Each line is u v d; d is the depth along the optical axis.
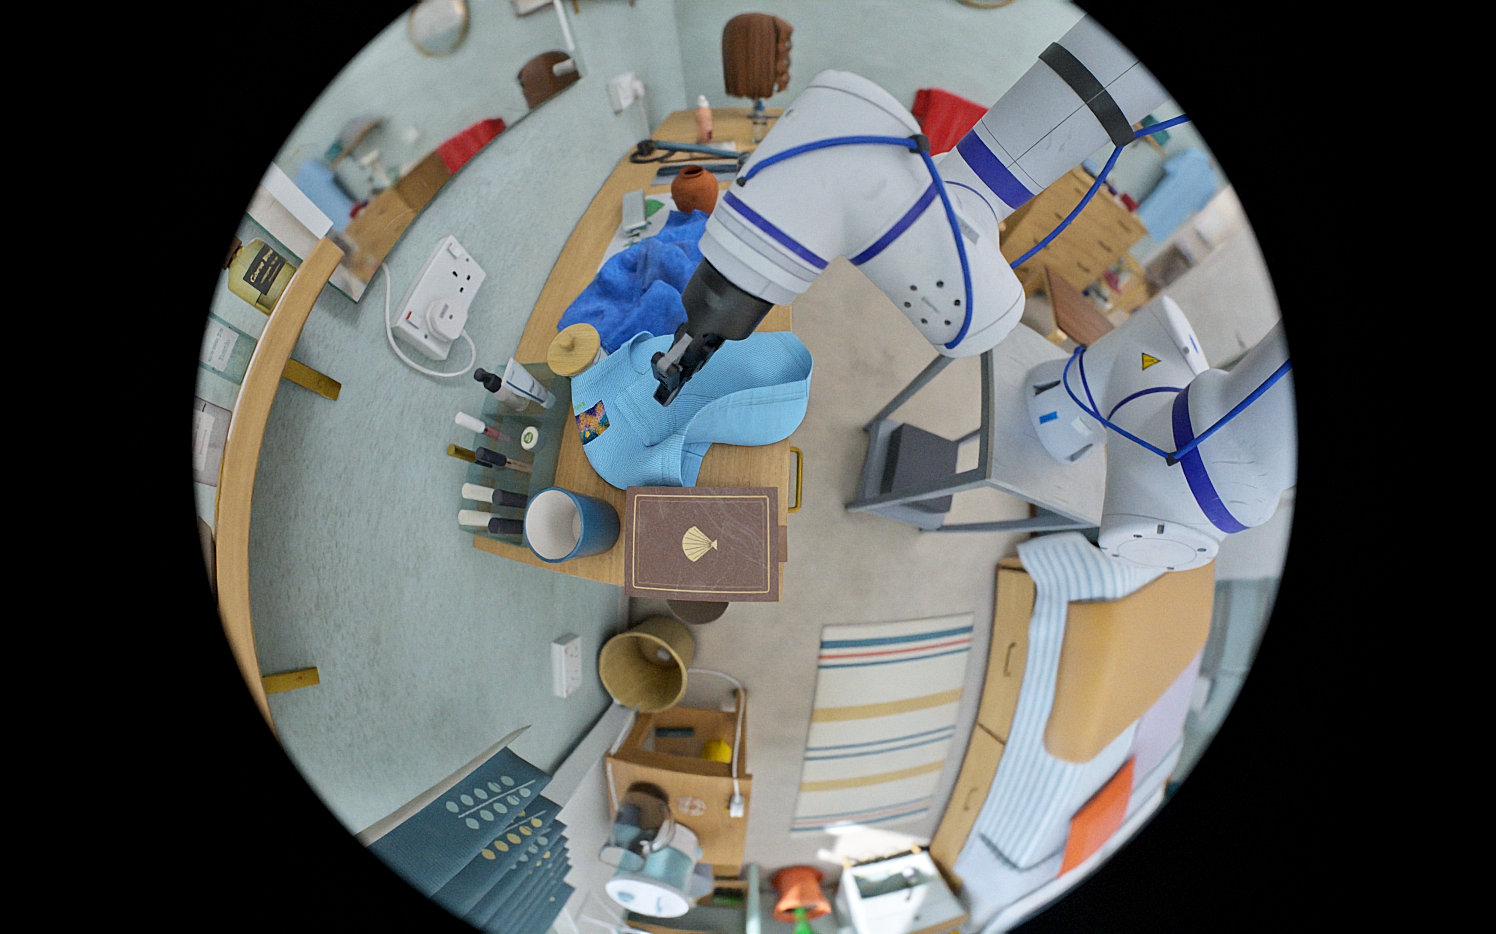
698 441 0.360
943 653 0.929
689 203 0.435
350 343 0.149
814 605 1.011
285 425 0.083
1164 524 0.115
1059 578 0.626
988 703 0.759
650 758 0.506
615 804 0.408
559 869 0.117
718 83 0.844
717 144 0.577
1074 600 0.548
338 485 0.147
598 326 0.405
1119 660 0.337
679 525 0.281
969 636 0.940
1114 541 0.180
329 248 0.055
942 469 0.881
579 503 0.269
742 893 0.460
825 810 0.736
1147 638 0.333
